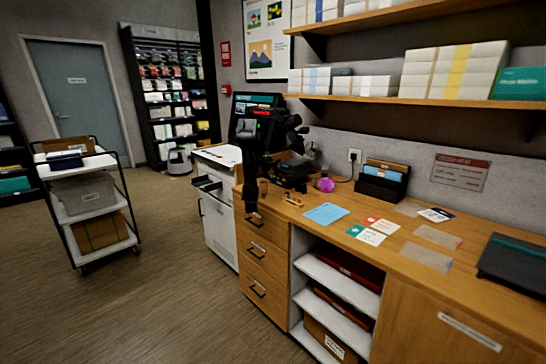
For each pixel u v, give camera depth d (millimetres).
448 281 797
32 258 2342
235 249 1915
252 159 1117
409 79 1023
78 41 3733
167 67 4497
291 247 1270
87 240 2112
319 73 1332
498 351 683
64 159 1763
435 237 1017
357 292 1117
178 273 2123
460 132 1139
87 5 3700
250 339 1573
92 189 2013
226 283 2013
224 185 1802
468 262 879
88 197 2004
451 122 1153
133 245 2336
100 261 2280
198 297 1885
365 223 1121
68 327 1677
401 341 904
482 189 1124
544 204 997
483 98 882
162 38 4380
